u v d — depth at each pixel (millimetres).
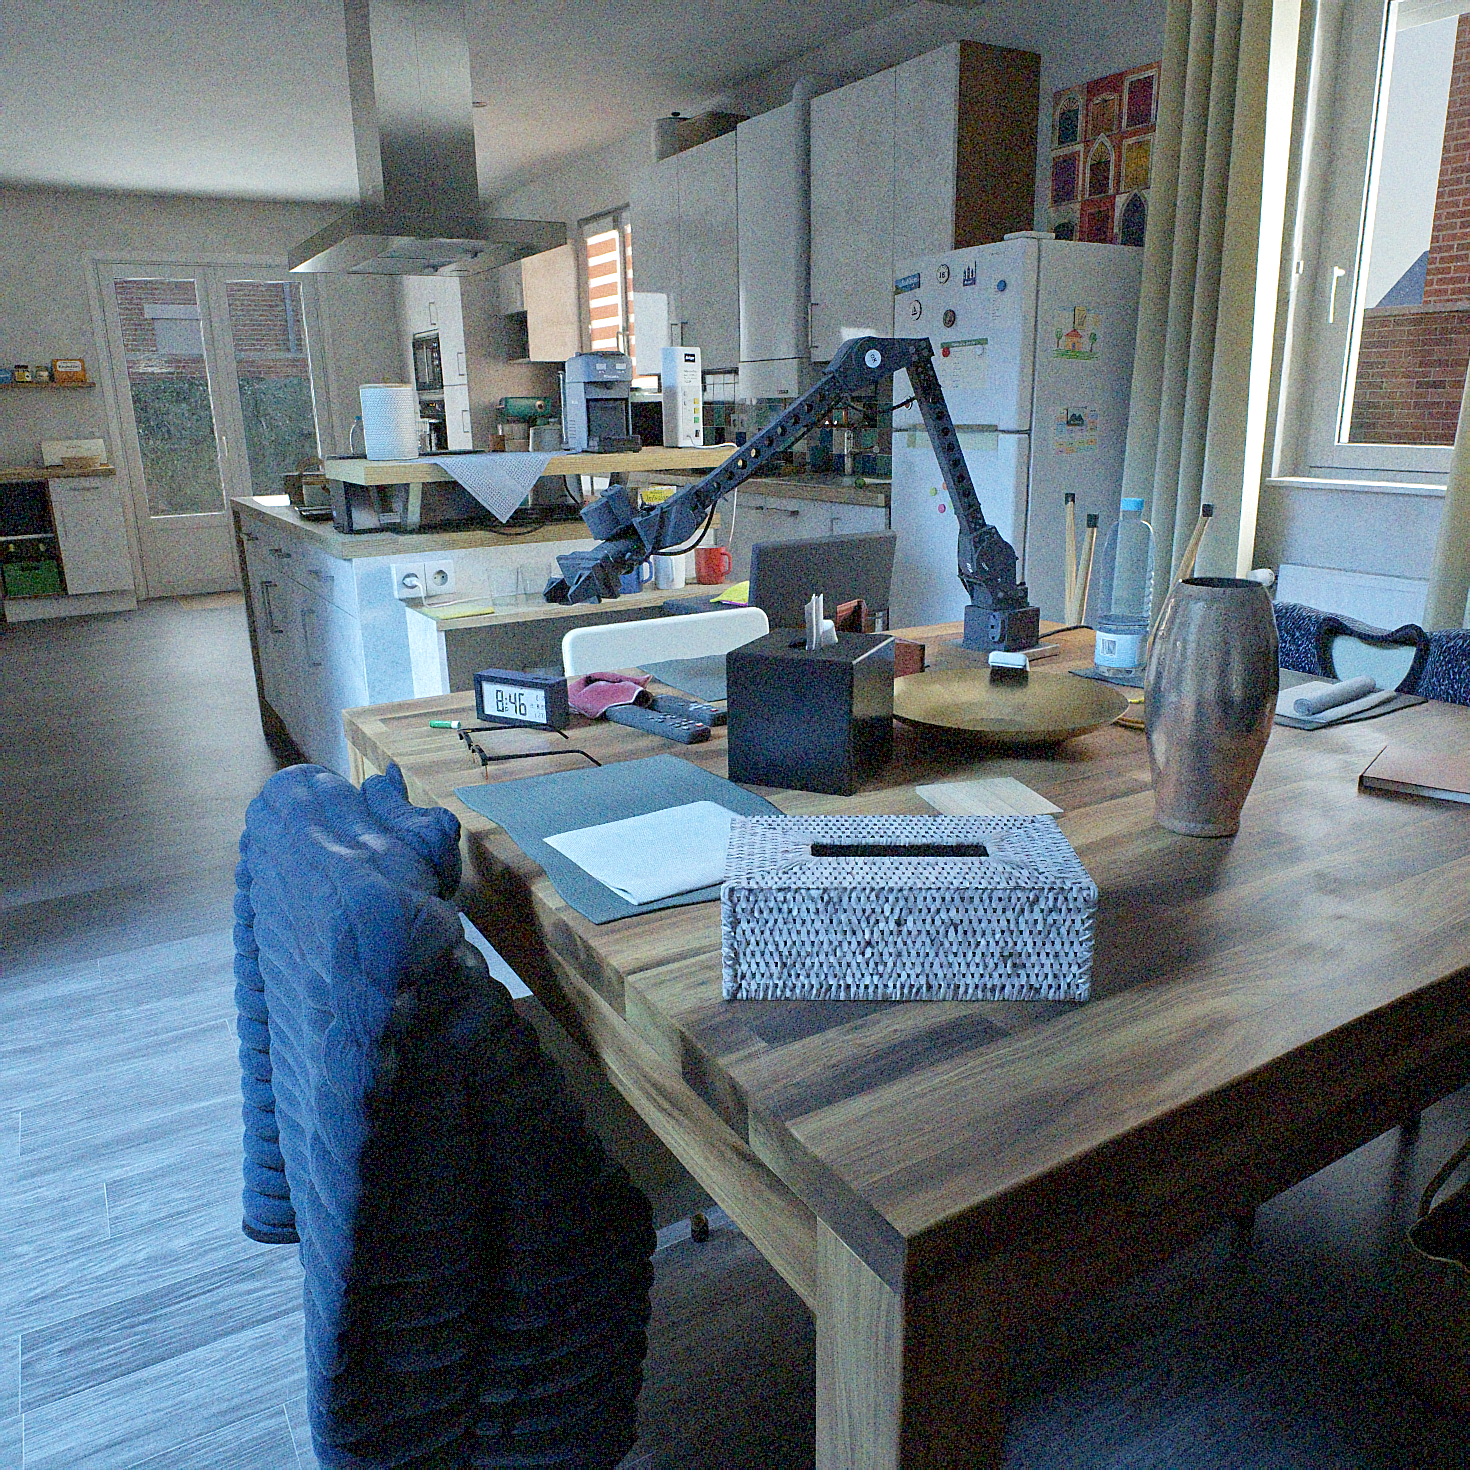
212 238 7396
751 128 4357
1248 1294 1556
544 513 2997
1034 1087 736
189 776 3901
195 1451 1345
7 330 6949
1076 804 1248
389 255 3370
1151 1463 1309
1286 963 889
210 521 7803
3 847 3282
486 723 1615
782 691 1284
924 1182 648
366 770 1650
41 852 3239
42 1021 2326
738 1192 792
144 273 7249
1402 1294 1385
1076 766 1376
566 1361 1011
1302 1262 1612
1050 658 1950
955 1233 626
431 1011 901
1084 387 3212
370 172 3298
